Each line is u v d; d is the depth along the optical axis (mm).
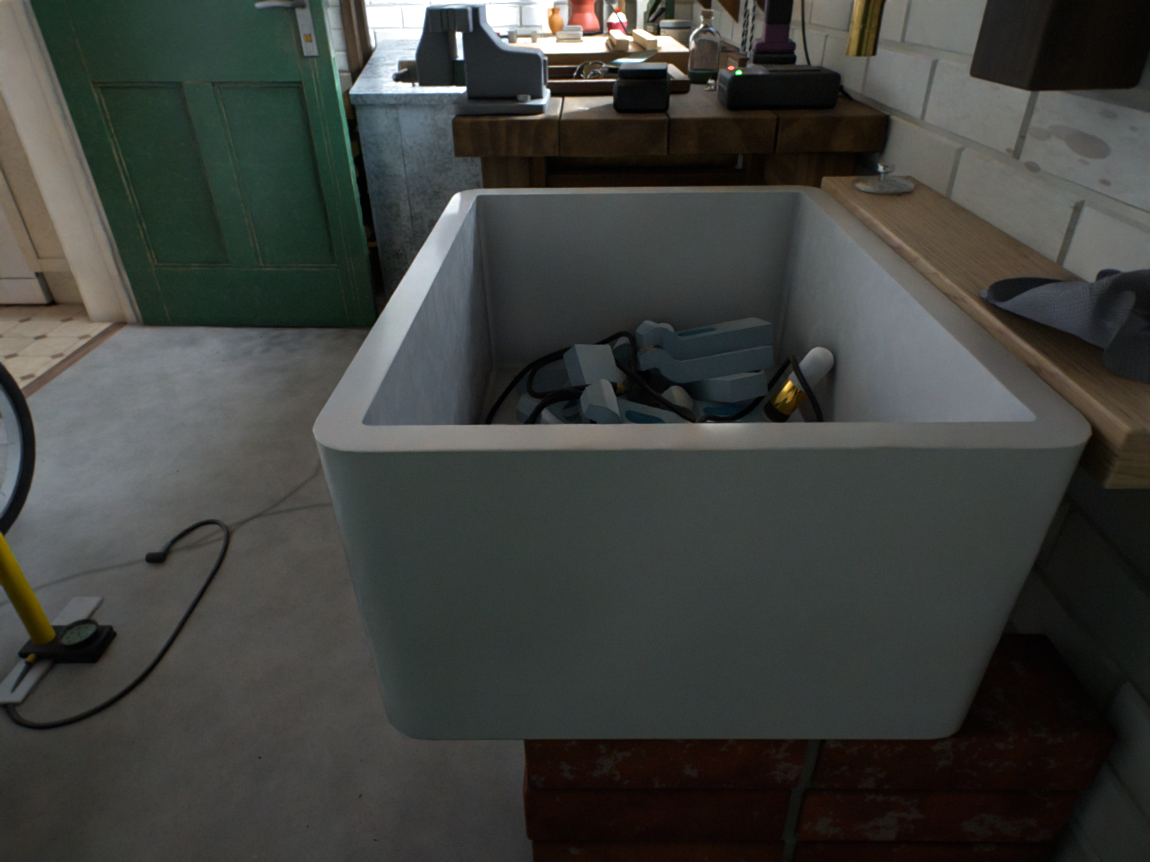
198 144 2332
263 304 2599
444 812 1097
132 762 1176
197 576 1540
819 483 417
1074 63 531
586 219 910
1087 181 595
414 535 438
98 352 2484
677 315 973
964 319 552
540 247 928
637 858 634
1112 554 573
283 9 2123
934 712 522
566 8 2786
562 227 915
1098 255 583
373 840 1063
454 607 470
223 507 1742
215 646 1377
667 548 443
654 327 856
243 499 1768
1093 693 592
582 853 631
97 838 1073
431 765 1163
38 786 1144
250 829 1080
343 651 1362
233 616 1442
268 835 1072
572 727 534
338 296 2571
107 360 2430
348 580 1524
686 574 454
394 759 1173
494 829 1075
